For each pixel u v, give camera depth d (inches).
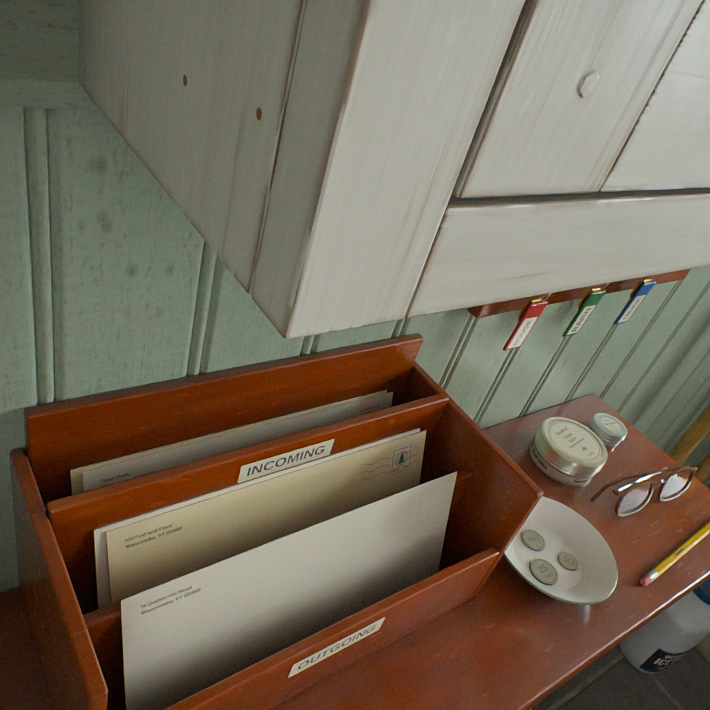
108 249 12.19
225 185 6.60
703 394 43.17
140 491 13.87
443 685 17.73
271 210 5.94
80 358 13.44
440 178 5.93
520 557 21.59
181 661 14.52
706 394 43.59
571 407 29.97
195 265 13.51
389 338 19.12
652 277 25.22
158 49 7.35
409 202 5.90
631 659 65.00
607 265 8.90
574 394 30.40
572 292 22.38
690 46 6.77
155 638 13.77
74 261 11.97
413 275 6.63
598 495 24.98
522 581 21.22
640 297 24.10
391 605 16.26
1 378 12.73
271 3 5.36
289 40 5.24
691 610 60.41
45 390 13.50
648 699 62.85
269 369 16.44
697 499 27.01
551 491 25.04
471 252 6.96
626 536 24.17
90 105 10.25
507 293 7.92
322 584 16.51
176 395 15.16
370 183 5.49
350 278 6.12
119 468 15.49
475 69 5.34
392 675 17.57
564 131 6.49
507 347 21.01
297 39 5.19
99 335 13.33
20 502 13.70
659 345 32.41
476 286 7.44
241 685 13.85
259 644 15.91
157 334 14.13
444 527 18.95
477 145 5.96
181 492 14.70
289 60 5.30
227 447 17.19
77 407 13.80
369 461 18.27
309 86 5.12
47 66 9.59
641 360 32.39
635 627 21.05
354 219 5.65
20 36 9.19
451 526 20.09
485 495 18.62
